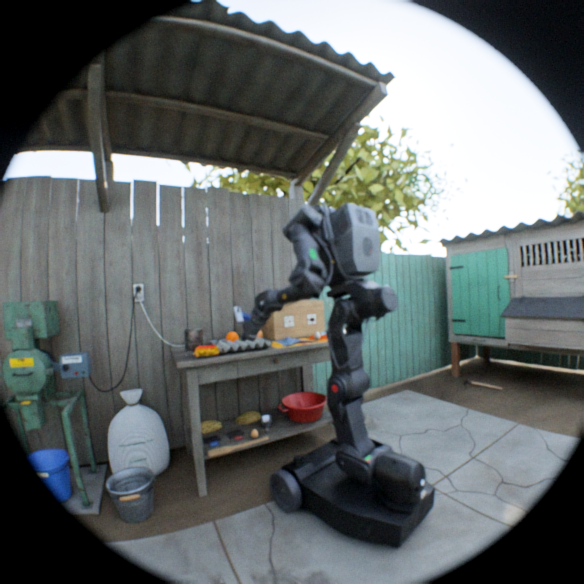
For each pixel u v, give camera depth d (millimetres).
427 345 3307
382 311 1098
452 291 3081
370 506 1037
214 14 990
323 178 1961
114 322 1662
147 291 1761
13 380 1083
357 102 1624
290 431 1685
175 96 1413
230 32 1048
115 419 1462
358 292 1145
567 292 2084
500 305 2608
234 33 1057
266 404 2140
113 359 1652
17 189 1375
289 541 1049
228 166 2077
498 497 1151
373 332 2884
